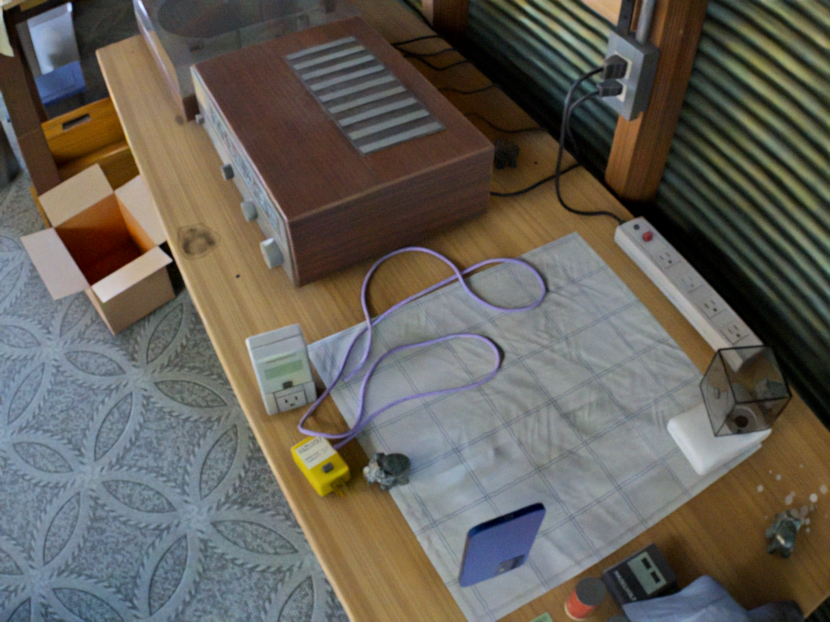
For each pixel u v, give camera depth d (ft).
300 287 3.270
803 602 2.368
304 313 3.237
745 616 1.963
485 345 3.131
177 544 5.397
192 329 6.704
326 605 5.137
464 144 3.252
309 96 3.484
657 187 3.907
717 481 2.721
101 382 6.319
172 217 3.616
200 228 3.565
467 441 2.845
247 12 4.345
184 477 5.765
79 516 5.493
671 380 3.020
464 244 3.500
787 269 3.241
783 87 2.807
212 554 5.359
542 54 4.376
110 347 6.563
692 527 2.603
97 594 5.084
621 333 3.175
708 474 2.739
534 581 2.490
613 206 3.681
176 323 6.745
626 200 3.836
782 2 2.606
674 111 3.469
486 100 4.232
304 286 3.333
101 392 6.252
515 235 3.541
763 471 2.740
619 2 3.032
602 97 3.201
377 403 2.950
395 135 3.281
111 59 4.615
